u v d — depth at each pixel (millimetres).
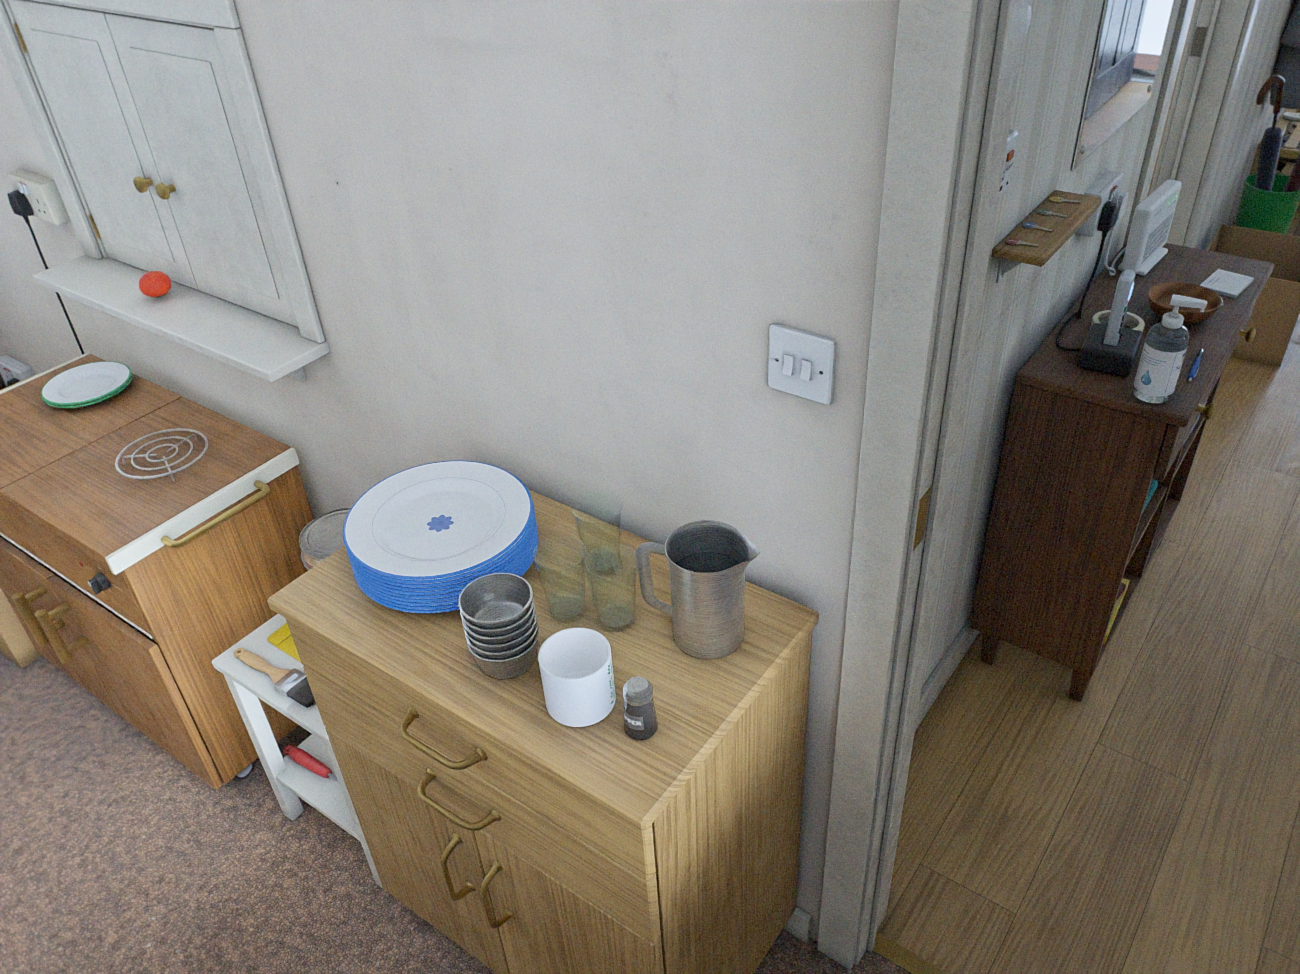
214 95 1657
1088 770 2171
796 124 1065
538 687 1308
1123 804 2100
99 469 1979
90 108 1914
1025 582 2201
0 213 2411
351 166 1539
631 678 1208
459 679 1327
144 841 2146
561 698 1222
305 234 1704
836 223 1097
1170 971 1818
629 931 1342
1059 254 2019
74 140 2015
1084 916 1909
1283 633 2461
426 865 1696
